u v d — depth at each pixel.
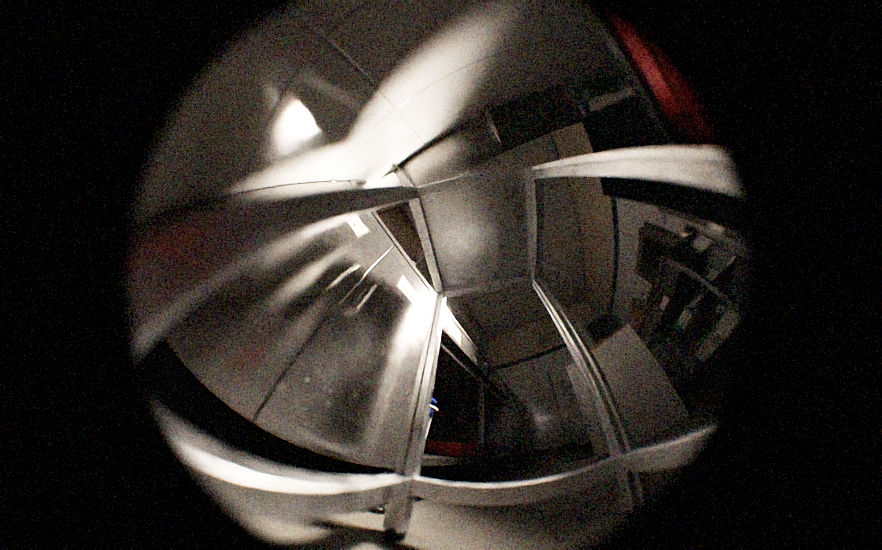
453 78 0.252
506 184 0.466
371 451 0.206
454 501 0.110
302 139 0.203
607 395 0.173
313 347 0.241
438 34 0.098
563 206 2.101
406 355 0.462
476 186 0.486
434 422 1.084
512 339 3.508
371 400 0.286
